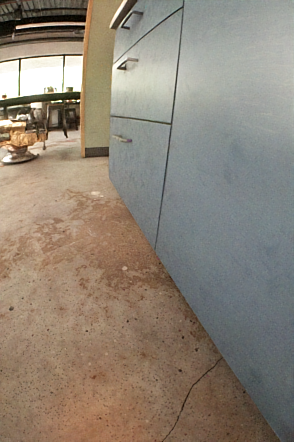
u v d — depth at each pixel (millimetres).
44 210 819
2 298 399
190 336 387
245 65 149
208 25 169
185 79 256
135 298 476
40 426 169
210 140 240
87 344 349
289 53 97
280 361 150
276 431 117
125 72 515
